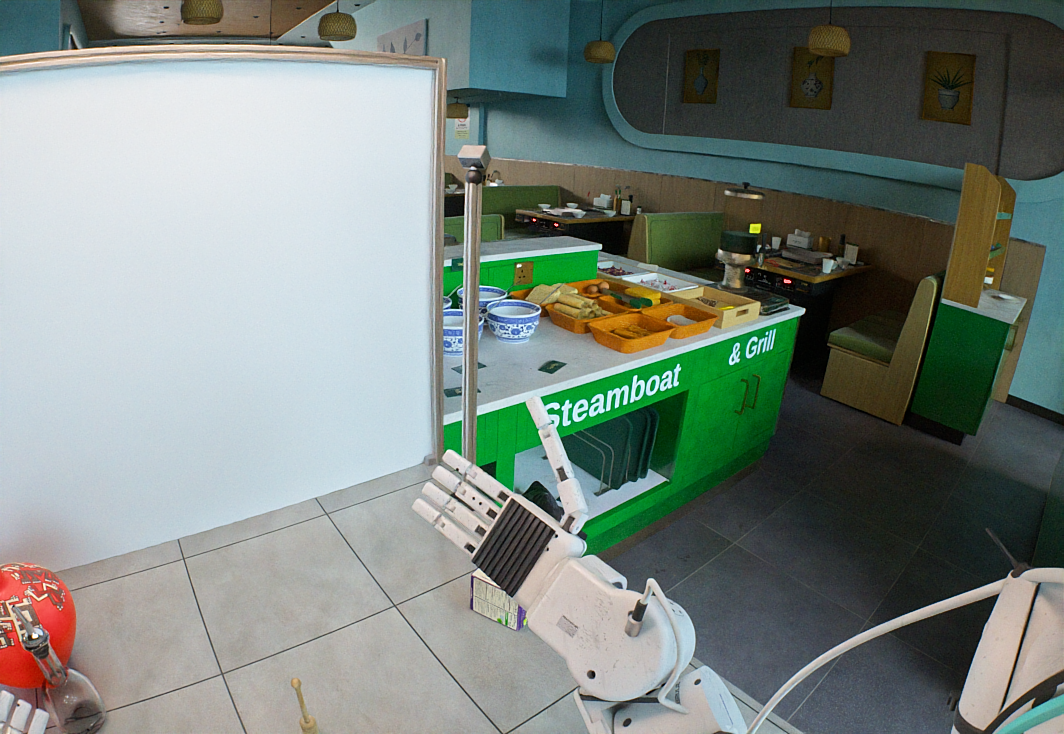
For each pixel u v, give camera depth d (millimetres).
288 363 949
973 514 2152
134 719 549
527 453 2237
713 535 2134
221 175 788
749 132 4754
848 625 1630
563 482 502
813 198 4378
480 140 8061
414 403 1144
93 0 5572
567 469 508
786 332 2292
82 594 728
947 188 3466
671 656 360
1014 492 2285
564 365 1598
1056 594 141
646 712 361
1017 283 3144
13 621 496
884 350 3053
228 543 904
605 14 5787
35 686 522
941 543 1986
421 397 1150
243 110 777
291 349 946
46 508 732
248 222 837
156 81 684
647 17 5275
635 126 5789
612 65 5793
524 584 474
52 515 740
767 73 4467
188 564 840
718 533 2145
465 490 553
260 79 778
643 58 5501
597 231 5563
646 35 5399
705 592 1832
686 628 412
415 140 974
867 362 3129
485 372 1537
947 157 3412
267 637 722
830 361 3336
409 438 1161
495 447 1435
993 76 2973
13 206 607
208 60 720
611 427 2004
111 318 741
